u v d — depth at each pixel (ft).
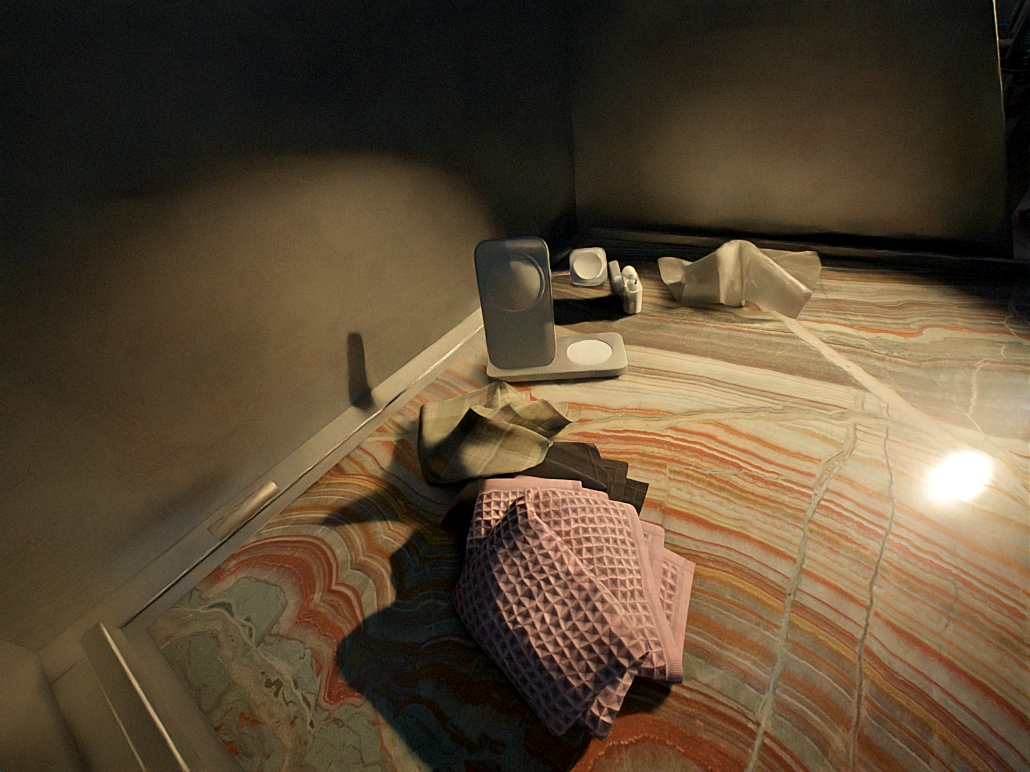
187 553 0.926
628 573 0.665
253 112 0.869
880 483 0.833
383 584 0.786
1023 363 1.063
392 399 1.312
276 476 1.092
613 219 2.235
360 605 0.757
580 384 1.212
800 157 1.641
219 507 1.020
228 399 0.976
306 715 0.626
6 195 0.612
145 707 0.613
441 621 0.719
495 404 1.014
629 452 0.981
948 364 1.095
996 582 0.659
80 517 0.787
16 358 0.664
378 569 0.812
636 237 2.097
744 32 1.497
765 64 1.522
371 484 0.994
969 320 1.243
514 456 0.881
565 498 0.715
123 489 0.838
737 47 1.534
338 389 1.244
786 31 1.437
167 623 0.768
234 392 0.984
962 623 0.620
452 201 1.459
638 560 0.693
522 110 1.669
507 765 0.555
